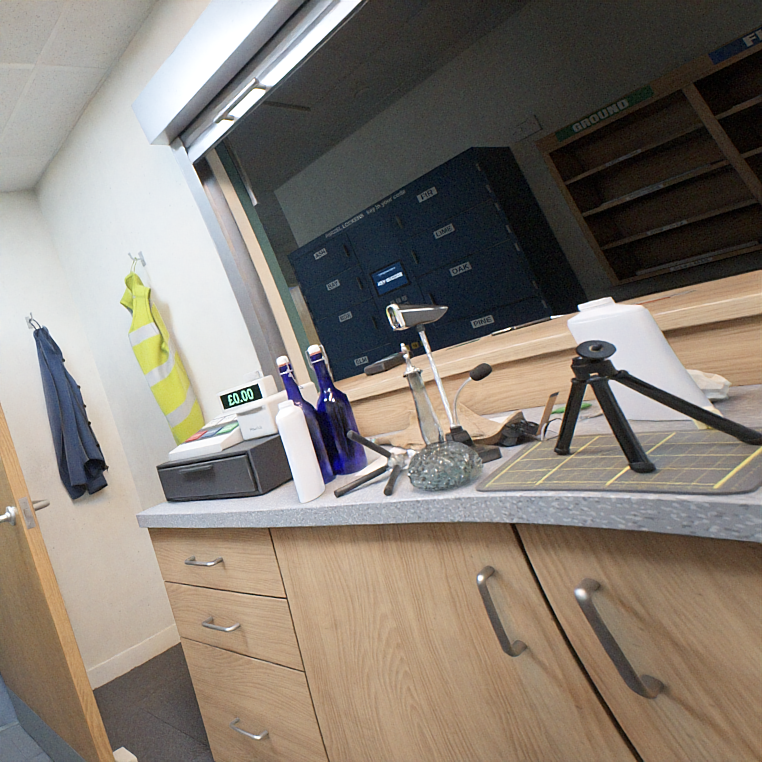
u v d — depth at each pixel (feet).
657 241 6.279
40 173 8.229
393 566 2.212
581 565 1.554
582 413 2.252
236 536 3.326
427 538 2.024
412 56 7.154
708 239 6.015
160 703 6.001
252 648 3.354
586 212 6.137
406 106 8.361
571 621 1.614
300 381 4.773
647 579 1.445
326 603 2.657
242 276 5.012
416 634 2.142
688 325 2.111
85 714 3.979
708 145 5.907
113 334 7.632
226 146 5.226
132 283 6.515
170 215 5.857
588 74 6.473
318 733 2.858
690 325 2.107
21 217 8.488
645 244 6.353
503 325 6.851
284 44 3.585
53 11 4.745
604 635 1.478
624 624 1.513
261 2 3.346
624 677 1.473
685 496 1.319
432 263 7.619
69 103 6.513
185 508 3.864
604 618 1.545
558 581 1.615
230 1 3.578
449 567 1.947
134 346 6.264
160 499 7.493
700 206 6.011
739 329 2.050
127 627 7.479
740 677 1.380
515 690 1.814
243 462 3.367
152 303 6.315
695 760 1.498
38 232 8.530
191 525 3.662
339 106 8.219
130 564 7.733
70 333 8.285
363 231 8.688
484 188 6.655
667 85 5.537
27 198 8.622
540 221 6.935
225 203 4.993
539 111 6.877
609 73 6.345
